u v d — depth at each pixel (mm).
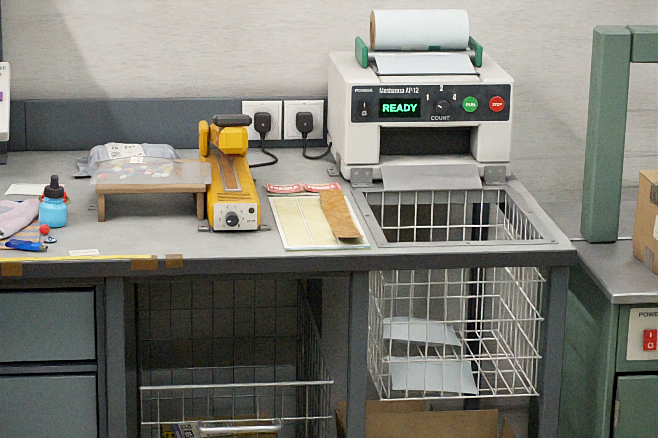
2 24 3521
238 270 2935
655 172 3179
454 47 3453
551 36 3682
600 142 3236
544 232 3091
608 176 3258
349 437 3096
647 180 3153
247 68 3617
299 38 3612
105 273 2906
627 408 3112
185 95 3617
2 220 3052
